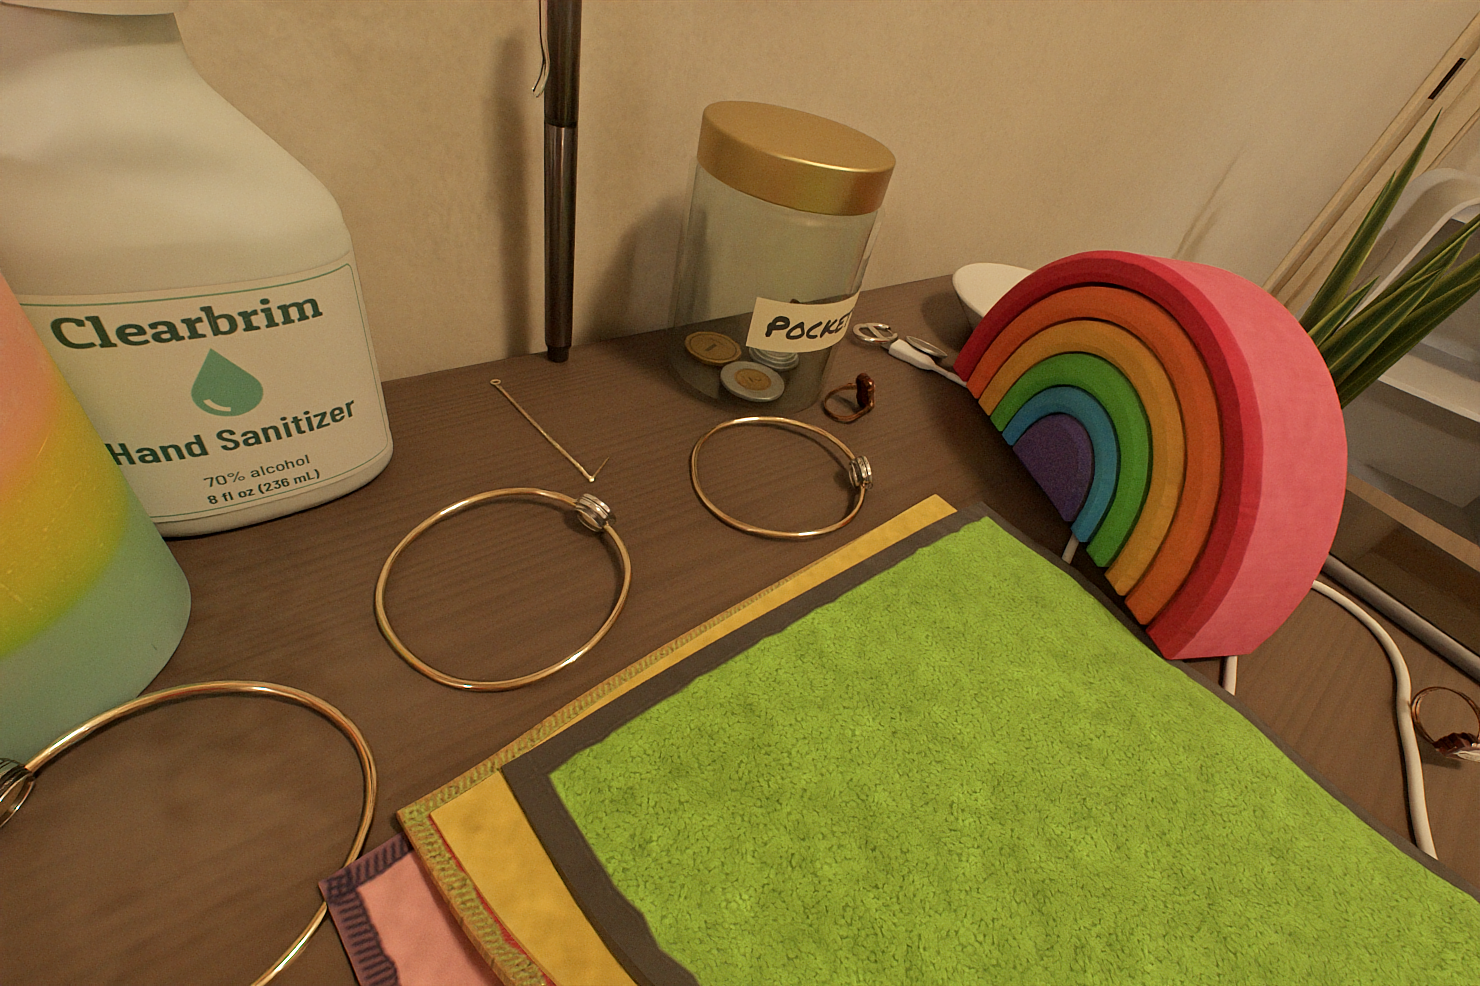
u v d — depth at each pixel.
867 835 0.143
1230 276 0.218
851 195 0.209
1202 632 0.198
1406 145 1.633
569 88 0.197
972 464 0.273
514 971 0.106
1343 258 0.613
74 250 0.119
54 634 0.117
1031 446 0.266
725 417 0.260
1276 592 0.195
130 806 0.124
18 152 0.112
